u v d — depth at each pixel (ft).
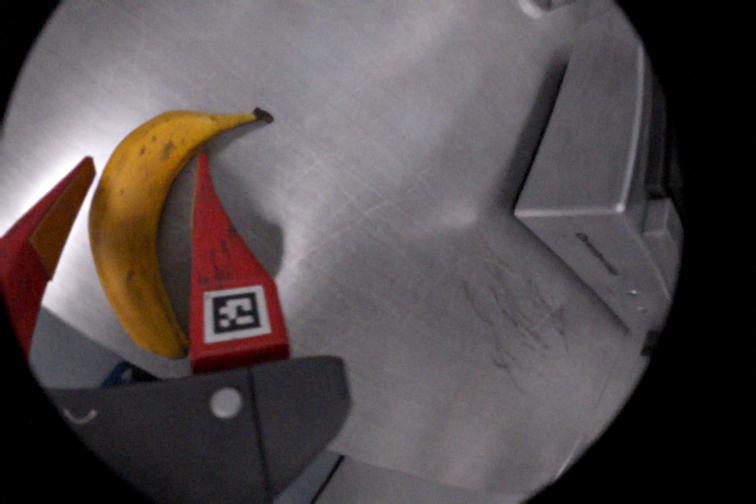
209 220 0.368
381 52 0.742
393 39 0.756
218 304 0.262
